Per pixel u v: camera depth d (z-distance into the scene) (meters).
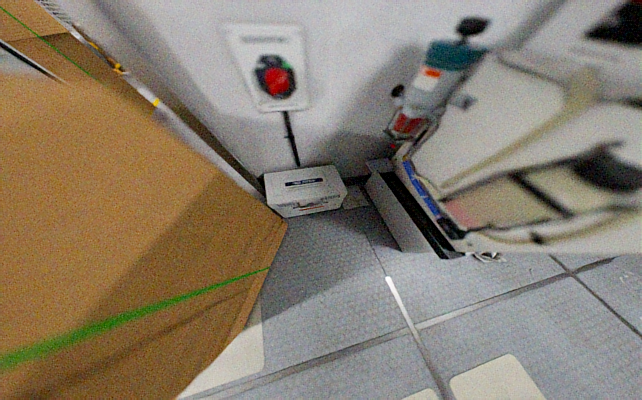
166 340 0.266
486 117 0.339
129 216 0.170
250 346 0.590
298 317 0.649
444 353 0.605
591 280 0.791
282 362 0.571
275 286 0.710
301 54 0.331
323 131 0.574
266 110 0.437
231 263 0.406
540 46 0.248
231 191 0.328
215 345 0.443
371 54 0.367
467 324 0.662
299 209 0.805
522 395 0.550
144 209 0.181
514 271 0.799
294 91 0.388
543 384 0.569
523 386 0.563
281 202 0.636
